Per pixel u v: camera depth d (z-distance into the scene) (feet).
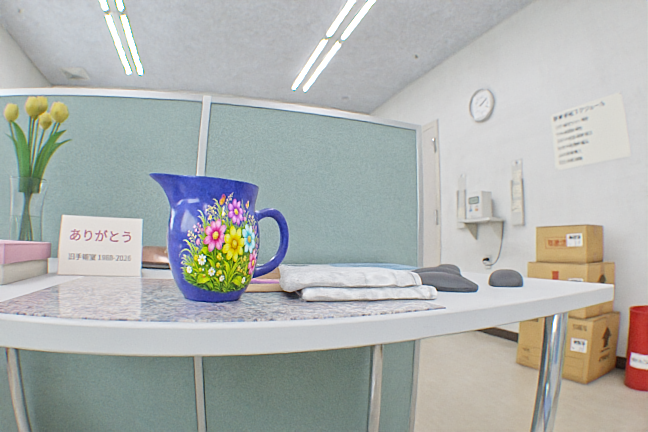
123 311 0.853
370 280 1.238
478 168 9.697
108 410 2.748
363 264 3.346
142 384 2.887
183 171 3.146
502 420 4.150
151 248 2.281
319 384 3.465
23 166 2.053
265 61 11.748
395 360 3.773
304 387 3.410
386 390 3.718
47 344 0.675
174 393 2.981
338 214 3.638
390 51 10.892
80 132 2.823
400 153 3.933
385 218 3.818
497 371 6.083
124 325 0.748
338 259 3.610
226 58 11.422
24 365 2.497
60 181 2.744
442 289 1.484
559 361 1.485
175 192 1.090
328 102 15.568
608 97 5.709
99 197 2.870
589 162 6.270
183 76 12.608
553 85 7.070
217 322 0.851
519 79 8.080
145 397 2.884
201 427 3.024
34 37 8.384
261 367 3.280
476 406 4.691
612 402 3.998
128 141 2.981
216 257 1.048
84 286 1.211
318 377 3.466
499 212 8.879
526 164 7.995
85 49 9.754
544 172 7.461
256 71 12.506
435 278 1.519
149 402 2.892
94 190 2.856
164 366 2.973
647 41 4.639
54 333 0.684
